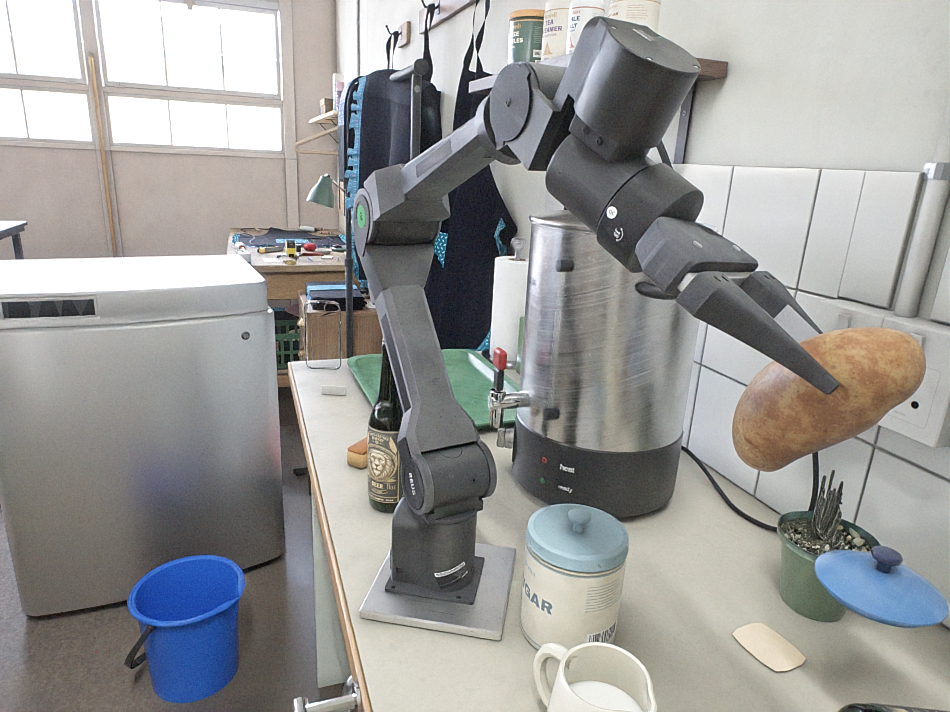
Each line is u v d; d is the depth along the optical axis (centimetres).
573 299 74.6
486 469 63.6
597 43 36.7
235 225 454.7
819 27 76.8
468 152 51.1
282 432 313.2
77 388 165.3
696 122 98.4
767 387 34.0
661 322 73.8
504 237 174.0
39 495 169.7
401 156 157.2
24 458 165.8
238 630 167.2
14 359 158.1
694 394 101.2
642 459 78.9
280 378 332.9
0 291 157.9
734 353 92.2
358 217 67.3
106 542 180.0
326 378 129.5
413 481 62.3
